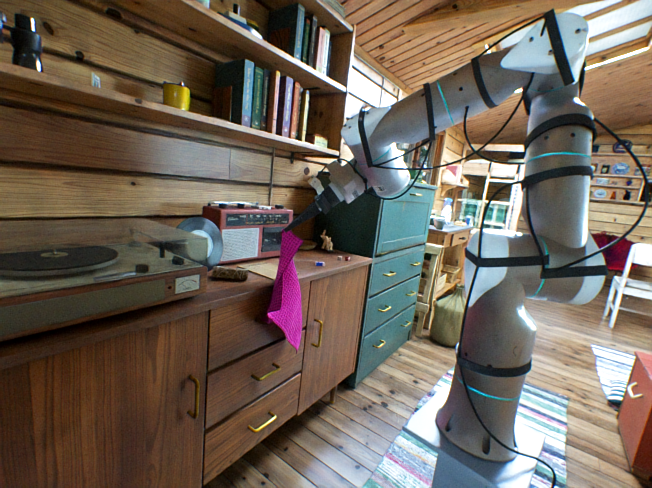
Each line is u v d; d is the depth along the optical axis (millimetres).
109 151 935
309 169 1678
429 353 2182
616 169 4644
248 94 1075
